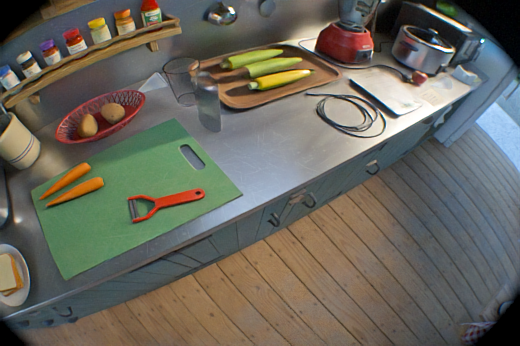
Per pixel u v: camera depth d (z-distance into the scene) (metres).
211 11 0.611
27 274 0.417
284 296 1.247
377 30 1.046
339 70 0.800
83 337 1.023
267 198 0.555
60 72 0.476
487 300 1.120
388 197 1.549
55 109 0.630
